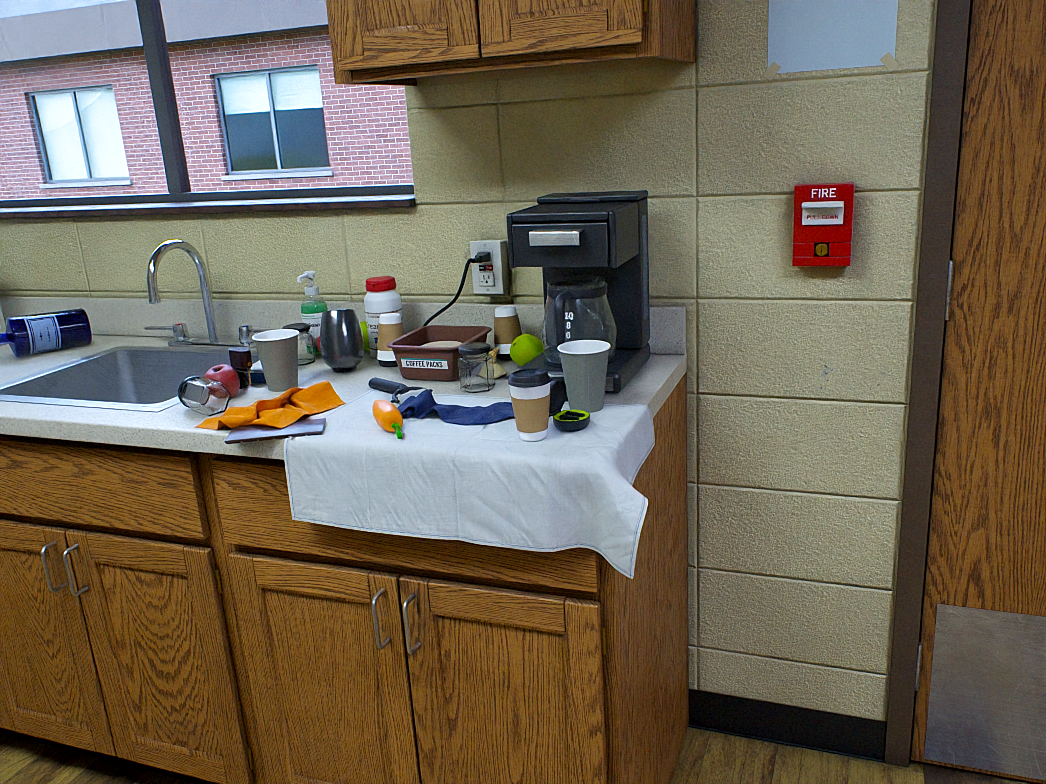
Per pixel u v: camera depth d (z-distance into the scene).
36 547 1.842
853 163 1.637
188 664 1.794
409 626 1.546
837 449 1.804
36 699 2.013
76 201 2.464
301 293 2.156
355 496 1.456
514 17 1.456
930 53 1.542
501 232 1.924
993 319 1.634
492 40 1.479
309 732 1.727
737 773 1.959
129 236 2.293
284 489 1.555
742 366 1.823
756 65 1.647
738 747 2.039
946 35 1.516
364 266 2.071
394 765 1.659
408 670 1.587
